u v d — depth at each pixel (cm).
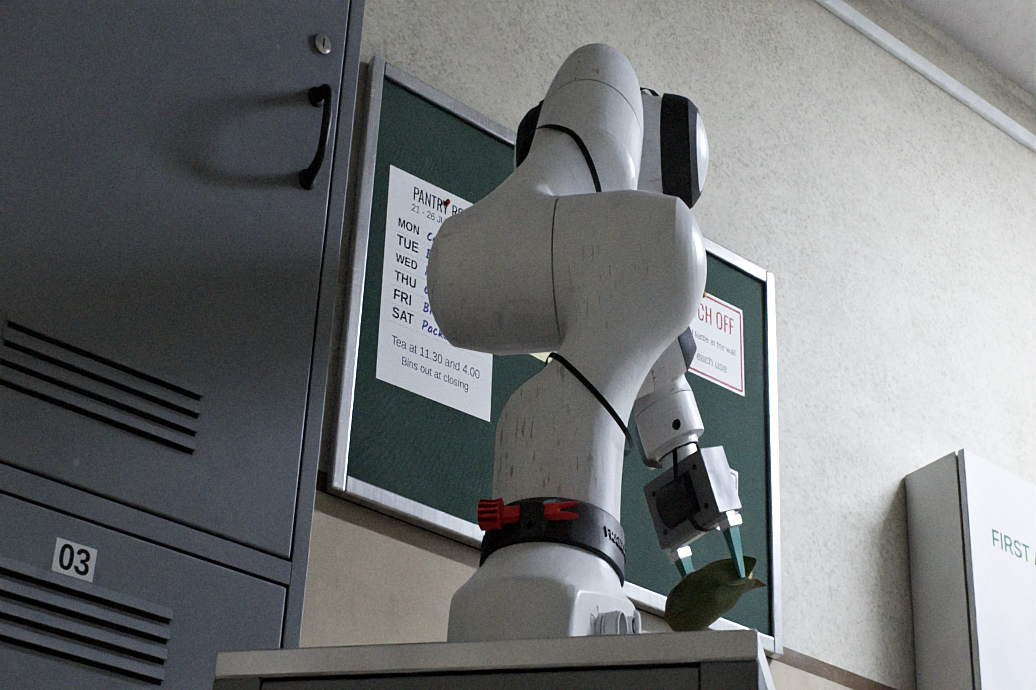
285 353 153.6
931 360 297.4
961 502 268.0
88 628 132.8
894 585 270.6
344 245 218.3
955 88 329.8
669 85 273.2
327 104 160.8
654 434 194.0
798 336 274.7
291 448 150.8
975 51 340.8
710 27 285.6
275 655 97.7
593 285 118.9
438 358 220.6
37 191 142.2
